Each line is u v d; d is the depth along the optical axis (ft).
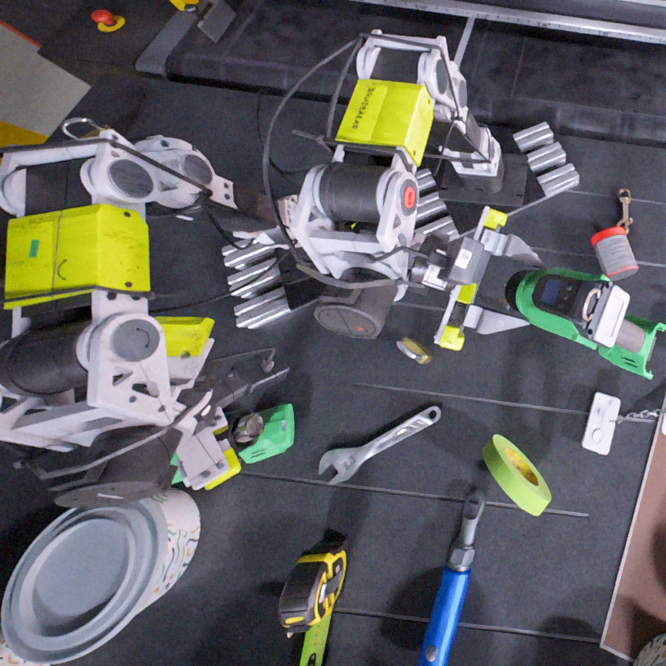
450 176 2.511
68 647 1.507
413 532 1.895
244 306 2.151
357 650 1.714
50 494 1.869
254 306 2.157
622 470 2.056
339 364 2.181
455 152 2.033
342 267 1.101
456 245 1.091
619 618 1.803
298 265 1.034
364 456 1.980
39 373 0.873
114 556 1.612
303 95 3.024
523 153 2.797
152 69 2.967
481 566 1.859
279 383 2.123
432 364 2.211
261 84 3.007
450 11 2.826
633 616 1.809
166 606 1.734
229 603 1.751
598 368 2.258
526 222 2.608
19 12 3.672
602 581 1.863
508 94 3.045
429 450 2.039
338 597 1.774
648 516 1.971
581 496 1.998
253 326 2.197
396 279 1.075
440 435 2.070
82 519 1.640
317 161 2.697
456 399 2.145
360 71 1.191
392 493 1.961
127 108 2.774
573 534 1.931
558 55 3.248
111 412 0.930
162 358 1.032
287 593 1.581
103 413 0.925
